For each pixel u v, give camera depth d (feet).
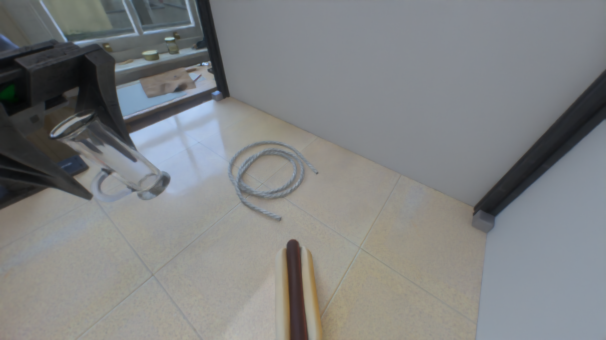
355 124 1.830
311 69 1.805
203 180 1.697
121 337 0.981
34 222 1.387
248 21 1.940
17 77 0.526
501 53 1.077
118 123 0.769
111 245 1.292
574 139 1.013
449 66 1.231
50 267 1.191
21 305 1.059
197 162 1.846
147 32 4.462
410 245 1.351
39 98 0.605
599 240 0.687
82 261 1.220
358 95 1.671
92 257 1.237
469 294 1.156
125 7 4.058
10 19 2.893
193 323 1.027
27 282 1.133
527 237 1.023
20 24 3.180
